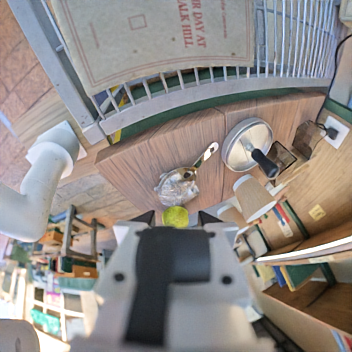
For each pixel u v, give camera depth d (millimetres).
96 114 149
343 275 179
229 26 70
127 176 225
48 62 65
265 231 889
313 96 185
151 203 307
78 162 347
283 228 632
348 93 129
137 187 253
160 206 328
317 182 336
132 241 69
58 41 62
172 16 59
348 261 175
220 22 66
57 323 1786
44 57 59
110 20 50
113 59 78
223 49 90
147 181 248
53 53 61
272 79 146
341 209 225
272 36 251
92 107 140
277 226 702
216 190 348
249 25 67
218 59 98
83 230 1608
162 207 334
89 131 146
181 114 258
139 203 294
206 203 389
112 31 58
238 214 411
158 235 54
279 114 206
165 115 274
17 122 174
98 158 194
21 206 109
